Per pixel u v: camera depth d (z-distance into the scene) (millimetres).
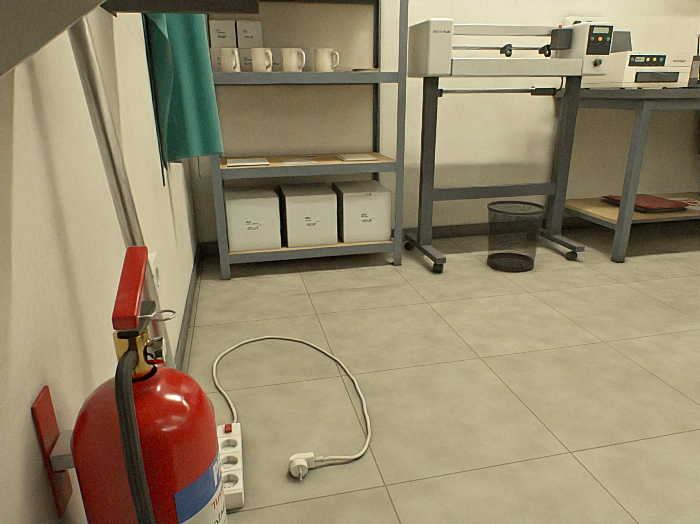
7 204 475
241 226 2228
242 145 2475
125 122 1042
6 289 459
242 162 2234
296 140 2526
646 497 1033
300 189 2394
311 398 1379
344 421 1281
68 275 626
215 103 1608
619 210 2380
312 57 2418
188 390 532
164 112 1462
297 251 2292
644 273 2291
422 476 1096
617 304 1963
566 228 3039
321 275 2305
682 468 1111
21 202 507
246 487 1070
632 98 2259
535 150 2837
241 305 1987
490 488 1061
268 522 982
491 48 2304
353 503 1025
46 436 511
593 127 2872
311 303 2000
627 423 1263
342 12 2384
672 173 3093
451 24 2038
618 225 2394
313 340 1701
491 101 2688
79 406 626
